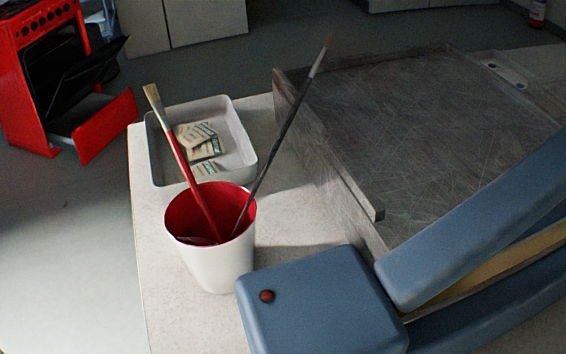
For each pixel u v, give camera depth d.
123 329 1.381
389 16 3.604
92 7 4.005
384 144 0.497
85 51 2.292
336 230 0.495
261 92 2.619
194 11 3.129
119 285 1.536
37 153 2.264
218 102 0.697
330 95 0.593
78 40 2.212
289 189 0.556
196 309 0.420
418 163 0.466
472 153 0.474
